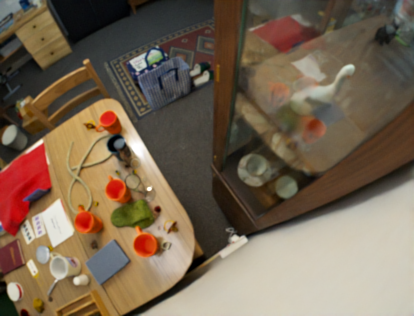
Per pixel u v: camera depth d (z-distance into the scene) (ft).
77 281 2.039
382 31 1.447
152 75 5.608
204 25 7.549
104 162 2.852
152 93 5.391
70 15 6.490
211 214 4.938
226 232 4.769
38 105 2.900
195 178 5.279
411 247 0.292
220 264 2.553
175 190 5.184
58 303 2.130
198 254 4.157
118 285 2.247
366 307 0.263
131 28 7.764
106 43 7.486
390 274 0.286
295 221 1.761
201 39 7.203
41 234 2.475
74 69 7.040
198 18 7.789
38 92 6.757
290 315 0.433
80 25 7.104
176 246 2.418
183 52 6.958
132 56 7.026
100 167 2.826
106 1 6.919
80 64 7.119
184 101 6.157
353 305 0.298
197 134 5.730
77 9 6.470
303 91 1.181
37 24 5.536
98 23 7.526
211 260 4.263
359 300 0.297
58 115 3.299
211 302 1.035
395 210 0.485
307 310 0.403
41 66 6.930
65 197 2.675
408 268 0.253
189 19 7.783
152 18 7.961
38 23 5.534
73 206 2.625
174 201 2.622
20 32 5.297
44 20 5.604
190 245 2.418
